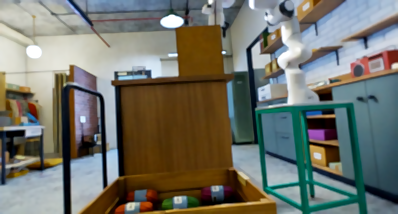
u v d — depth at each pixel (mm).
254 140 4696
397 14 1400
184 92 1093
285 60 1411
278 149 2862
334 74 2194
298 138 1122
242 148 4207
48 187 2318
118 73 5814
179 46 1141
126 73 5856
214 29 1152
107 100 5777
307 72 2645
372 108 1433
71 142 4436
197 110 1090
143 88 1083
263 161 1473
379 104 1381
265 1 1336
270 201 569
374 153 1441
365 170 1520
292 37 1362
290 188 1771
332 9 2140
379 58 1468
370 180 1485
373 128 1435
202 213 552
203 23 5753
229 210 556
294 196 1595
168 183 959
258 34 4099
